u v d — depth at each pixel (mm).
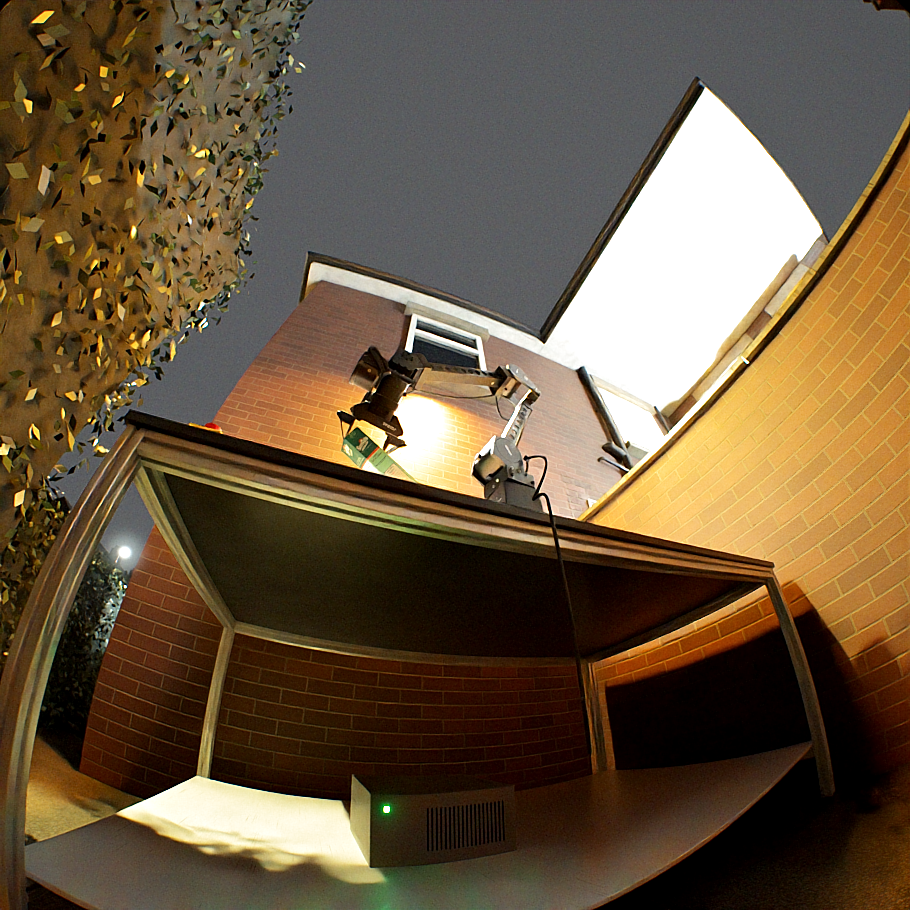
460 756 1366
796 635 763
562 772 1436
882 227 521
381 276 3924
